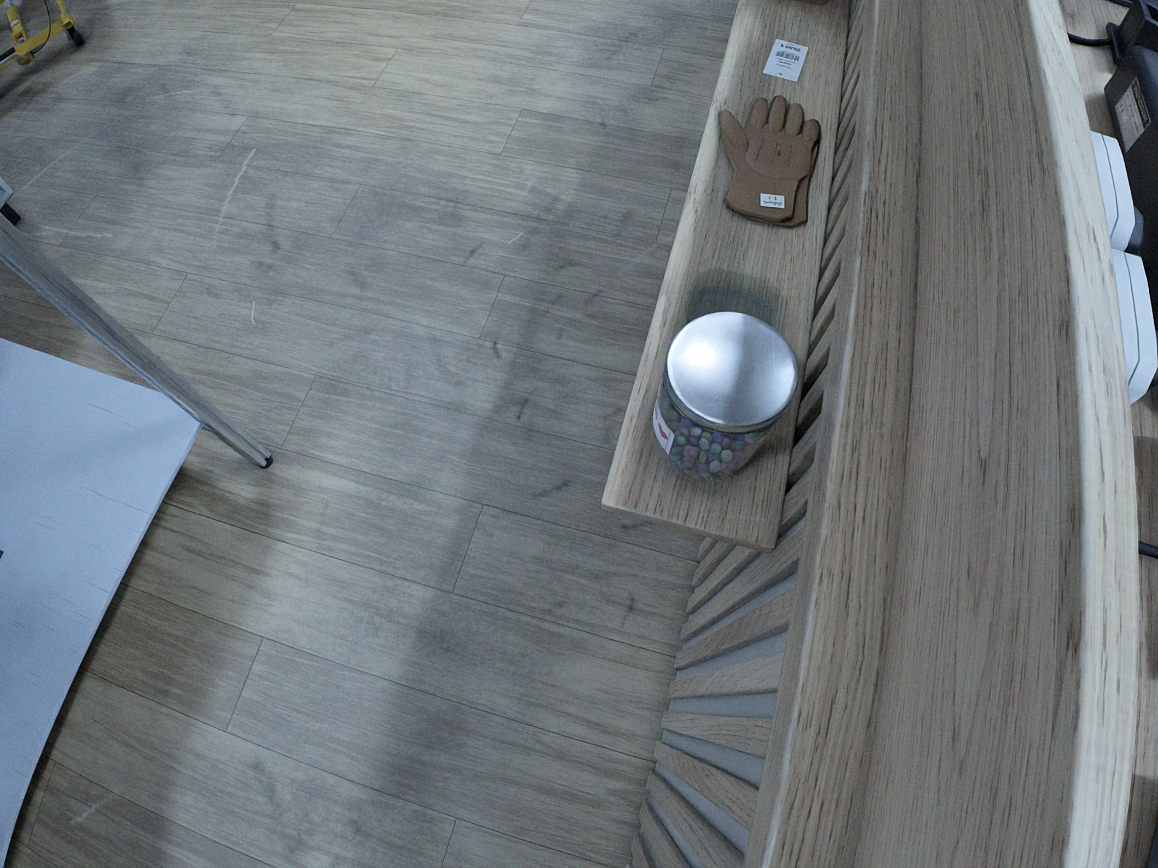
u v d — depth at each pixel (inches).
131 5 82.95
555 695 46.22
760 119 29.01
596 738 45.01
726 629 26.96
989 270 12.21
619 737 45.01
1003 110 12.82
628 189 64.98
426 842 42.43
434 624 48.36
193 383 57.09
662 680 46.48
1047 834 6.61
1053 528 8.34
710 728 24.63
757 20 32.82
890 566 13.57
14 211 65.51
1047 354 9.49
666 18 76.36
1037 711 7.58
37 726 37.10
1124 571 7.40
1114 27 20.78
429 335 58.52
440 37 75.71
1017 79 12.30
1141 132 17.01
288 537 51.24
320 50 75.59
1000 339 11.18
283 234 63.71
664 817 31.99
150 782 43.83
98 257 63.52
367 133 69.16
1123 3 22.11
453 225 63.56
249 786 43.85
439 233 63.20
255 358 57.96
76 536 42.22
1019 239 11.16
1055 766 6.91
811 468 21.66
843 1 33.63
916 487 13.46
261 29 78.09
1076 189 9.91
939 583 11.32
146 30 79.84
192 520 51.92
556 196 64.79
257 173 67.32
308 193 65.84
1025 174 11.34
